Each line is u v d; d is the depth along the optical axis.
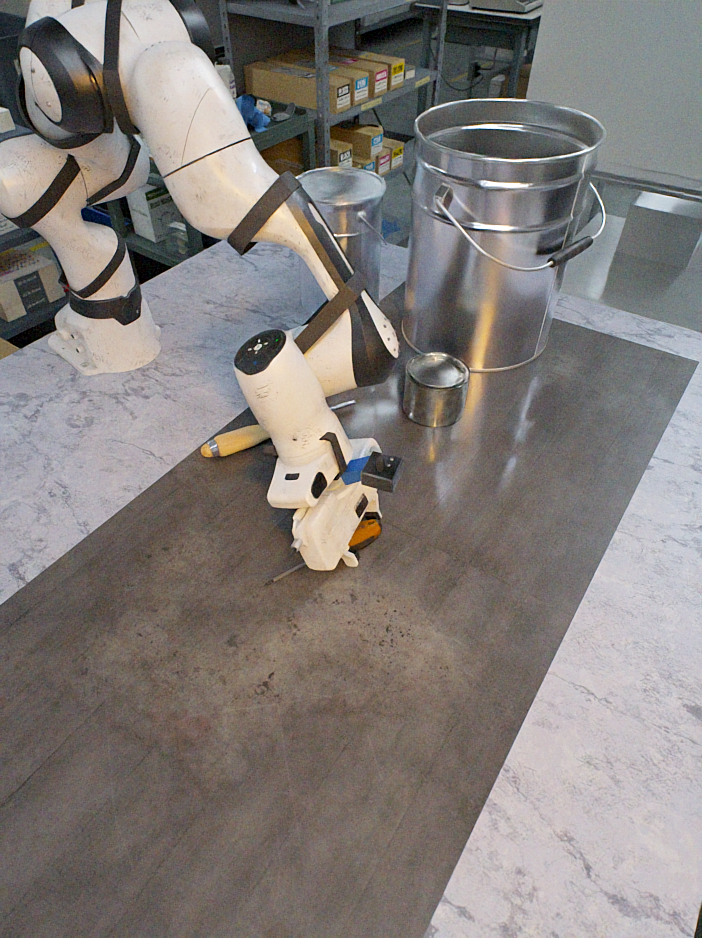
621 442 1.052
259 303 1.371
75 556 0.883
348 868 0.617
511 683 0.751
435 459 1.023
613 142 2.035
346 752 0.694
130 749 0.697
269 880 0.611
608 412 1.107
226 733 0.708
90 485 0.982
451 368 1.076
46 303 2.777
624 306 2.686
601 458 1.025
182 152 0.671
